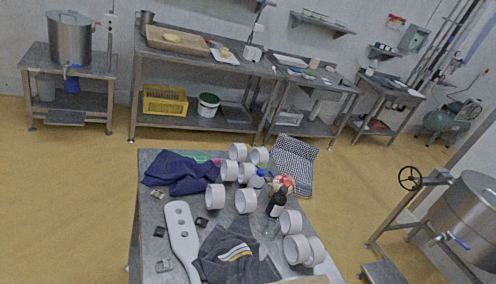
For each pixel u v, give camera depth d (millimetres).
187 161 1130
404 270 2280
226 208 1067
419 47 3812
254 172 1168
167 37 2339
